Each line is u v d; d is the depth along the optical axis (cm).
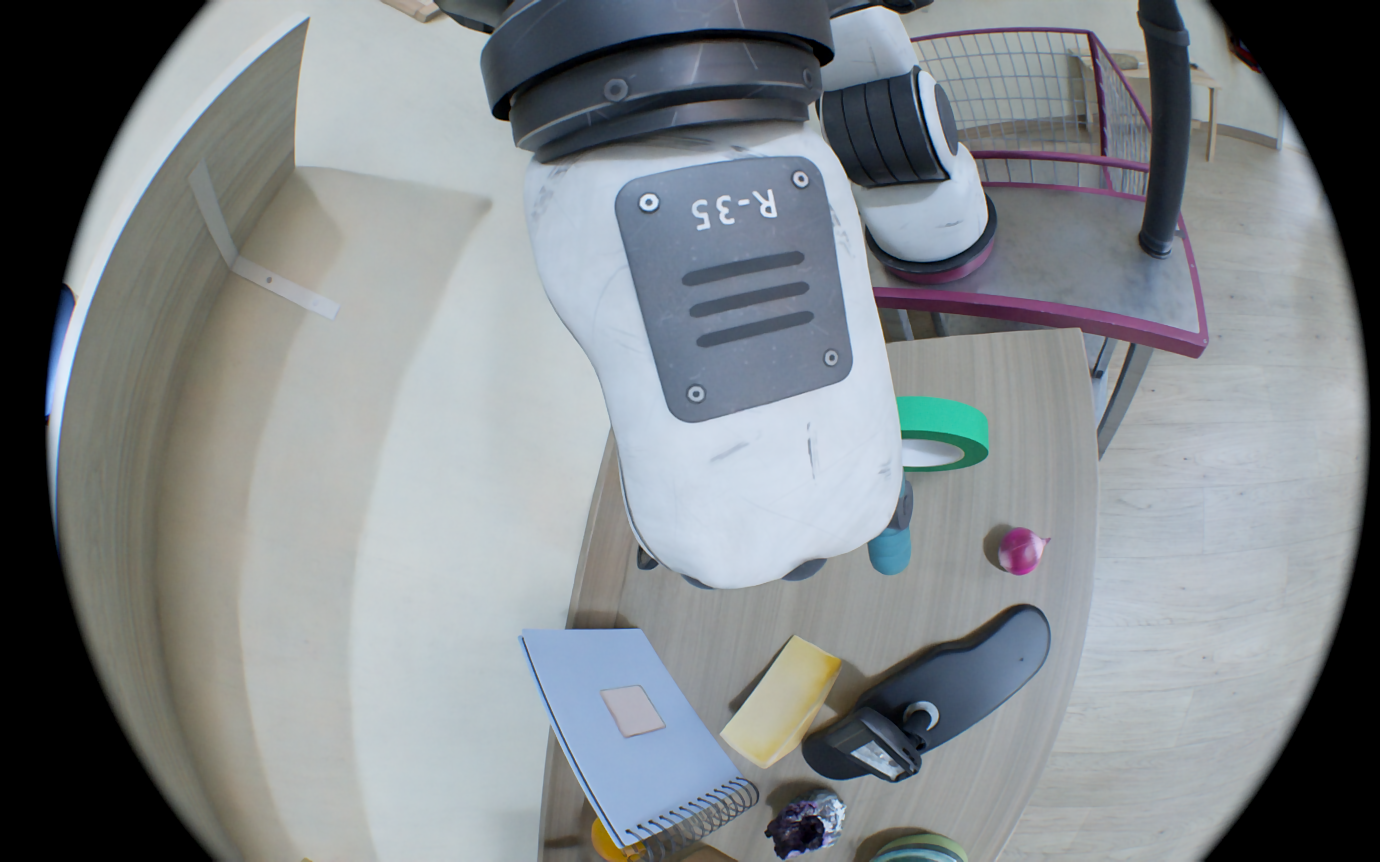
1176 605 46.8
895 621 29.7
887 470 7.8
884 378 7.6
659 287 5.7
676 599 45.3
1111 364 79.2
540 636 35.6
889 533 12.1
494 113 5.3
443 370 36.3
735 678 36.9
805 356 6.5
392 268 31.0
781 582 38.0
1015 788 16.3
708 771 30.3
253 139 9.7
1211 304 51.5
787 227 5.7
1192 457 54.4
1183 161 10.8
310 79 16.2
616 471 51.8
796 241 5.8
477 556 38.5
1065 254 30.5
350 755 21.1
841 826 23.3
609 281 5.9
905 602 29.8
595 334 6.5
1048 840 37.9
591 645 39.1
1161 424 64.2
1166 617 48.0
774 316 6.2
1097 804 34.6
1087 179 53.0
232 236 14.2
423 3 22.4
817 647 33.0
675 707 37.2
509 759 36.6
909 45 21.7
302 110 17.4
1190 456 55.0
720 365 6.3
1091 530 21.4
